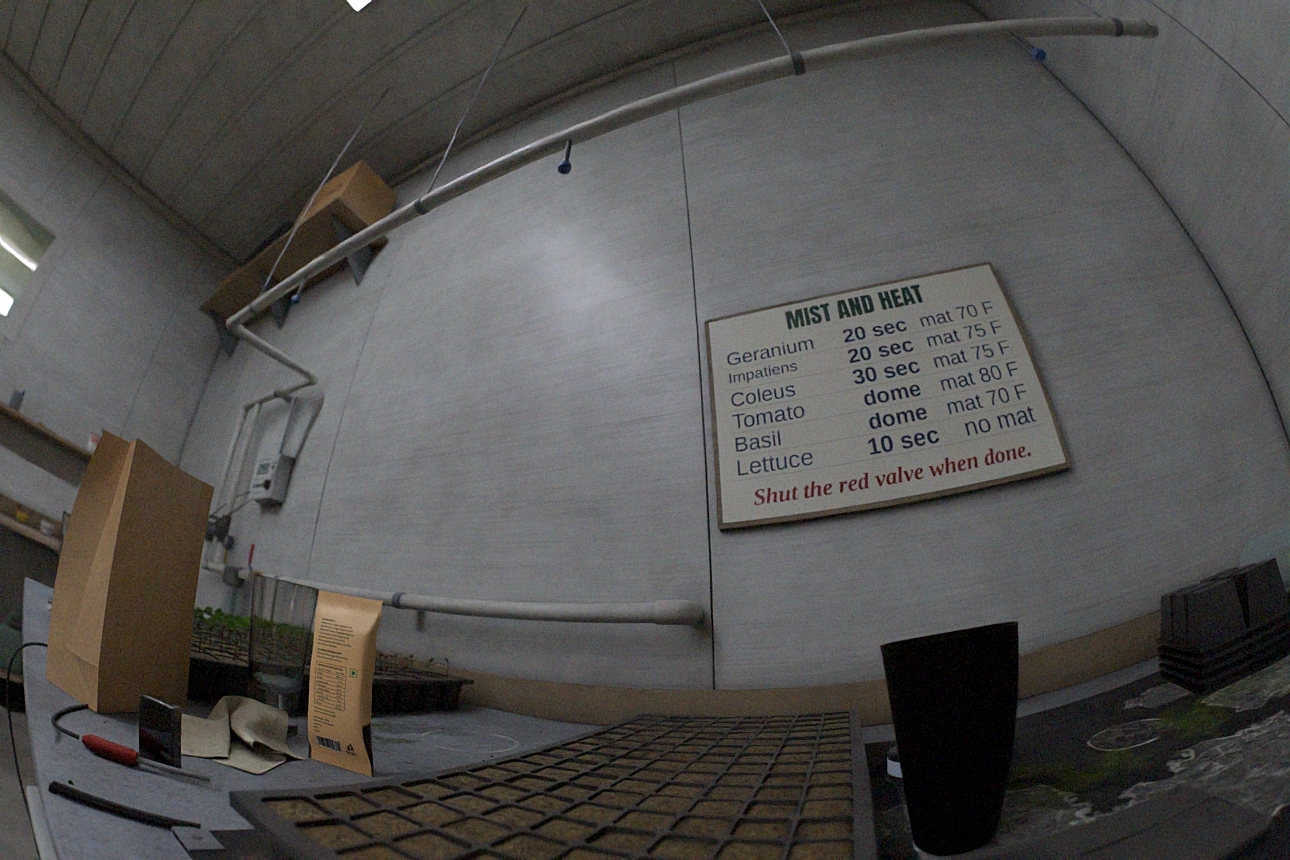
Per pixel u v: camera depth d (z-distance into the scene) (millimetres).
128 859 63
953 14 1241
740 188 1189
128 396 1835
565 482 990
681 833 183
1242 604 201
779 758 318
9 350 1095
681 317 1069
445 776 248
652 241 1219
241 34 1366
